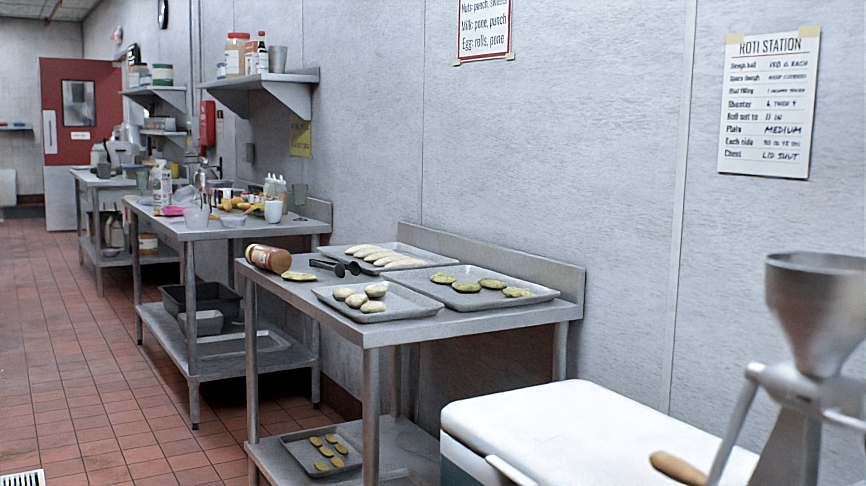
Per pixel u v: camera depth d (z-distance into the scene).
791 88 1.470
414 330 1.790
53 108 8.932
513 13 2.238
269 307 4.457
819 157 1.434
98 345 4.636
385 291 2.065
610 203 1.937
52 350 4.513
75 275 6.681
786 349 1.522
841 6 1.375
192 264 3.286
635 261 1.873
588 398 1.684
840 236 1.408
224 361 3.584
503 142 2.324
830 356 0.820
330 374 3.684
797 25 1.455
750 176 1.571
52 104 8.920
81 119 12.400
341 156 3.403
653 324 1.834
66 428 3.381
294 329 4.098
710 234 1.669
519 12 2.213
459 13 2.485
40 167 12.201
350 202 3.348
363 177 3.215
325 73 3.504
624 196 1.892
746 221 1.586
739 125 1.580
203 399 3.780
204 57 5.427
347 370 3.497
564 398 1.681
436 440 2.762
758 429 1.590
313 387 3.667
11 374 4.072
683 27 1.697
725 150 1.615
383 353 3.153
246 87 4.213
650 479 1.298
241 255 4.902
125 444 3.232
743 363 1.614
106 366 4.246
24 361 4.295
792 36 1.461
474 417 1.555
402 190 2.916
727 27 1.595
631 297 1.893
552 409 1.615
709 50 1.639
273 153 4.219
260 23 4.282
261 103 4.351
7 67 11.759
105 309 5.514
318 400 3.681
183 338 3.945
